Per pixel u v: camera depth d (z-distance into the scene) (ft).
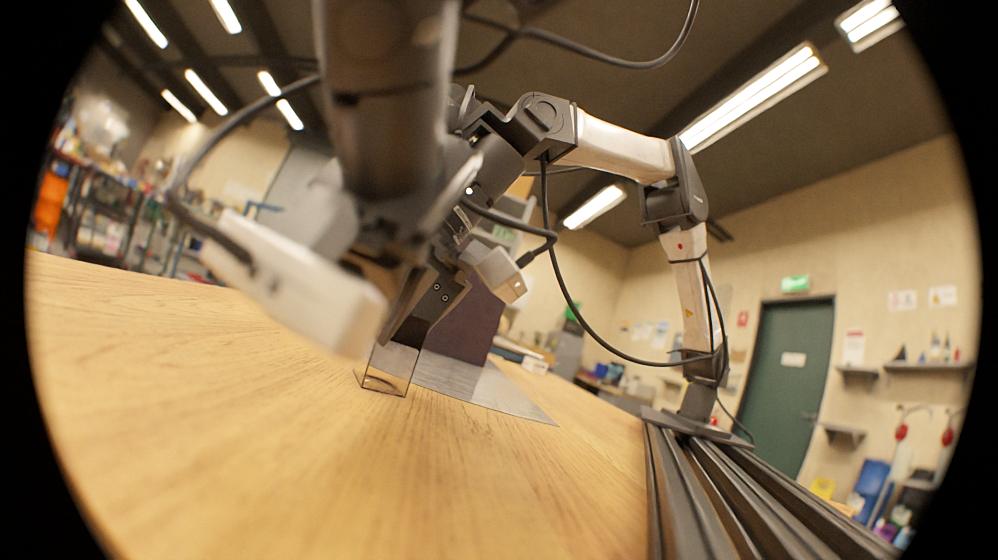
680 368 10.793
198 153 0.179
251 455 0.253
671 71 5.731
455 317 2.070
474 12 5.934
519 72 8.040
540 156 1.058
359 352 0.306
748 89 3.879
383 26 0.206
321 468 0.324
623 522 0.427
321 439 0.401
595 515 0.447
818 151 4.655
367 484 0.345
